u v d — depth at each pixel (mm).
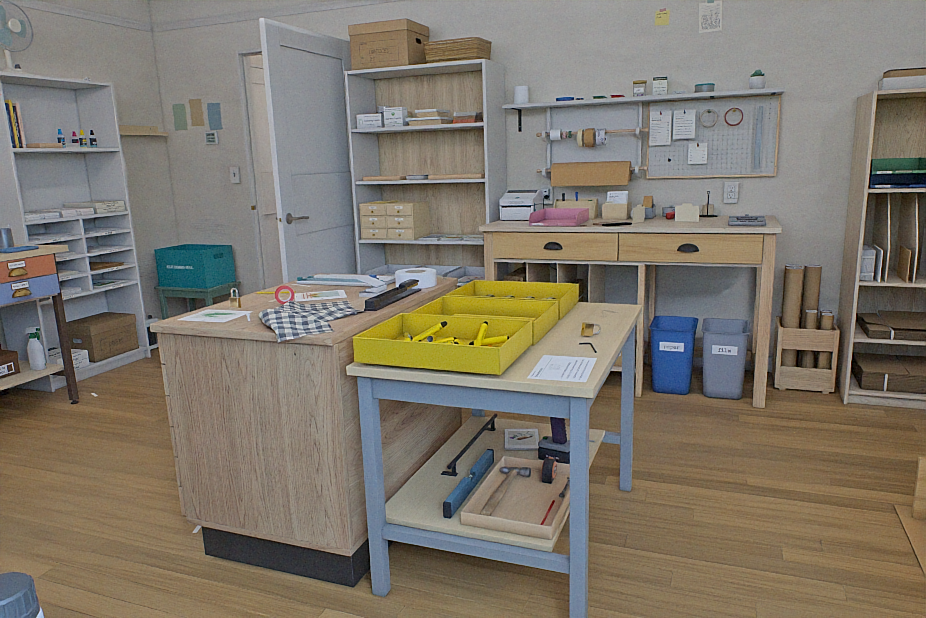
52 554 2322
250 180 4965
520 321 1986
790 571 2091
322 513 2038
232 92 4857
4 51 3824
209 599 2052
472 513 1944
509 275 3890
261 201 5088
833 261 3712
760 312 3311
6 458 3116
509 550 1859
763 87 3544
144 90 4950
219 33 4790
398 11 4287
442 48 3936
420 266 4581
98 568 2231
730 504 2496
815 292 3651
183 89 5003
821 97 3565
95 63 4562
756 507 2469
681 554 2198
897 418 3221
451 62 3873
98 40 4575
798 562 2134
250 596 2060
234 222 5098
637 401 3556
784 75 3604
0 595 425
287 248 3908
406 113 4139
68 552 2331
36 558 2301
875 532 2284
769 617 1889
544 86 4064
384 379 1877
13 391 4067
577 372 1755
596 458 2909
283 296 2472
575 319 2317
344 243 4502
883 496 2515
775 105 3629
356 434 2032
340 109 4376
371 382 1890
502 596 2019
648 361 4121
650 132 3841
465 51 3891
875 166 3474
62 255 4063
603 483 2687
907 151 3467
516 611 1950
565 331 2165
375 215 4280
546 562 1816
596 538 2306
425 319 2098
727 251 3287
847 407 3377
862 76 3480
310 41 4017
